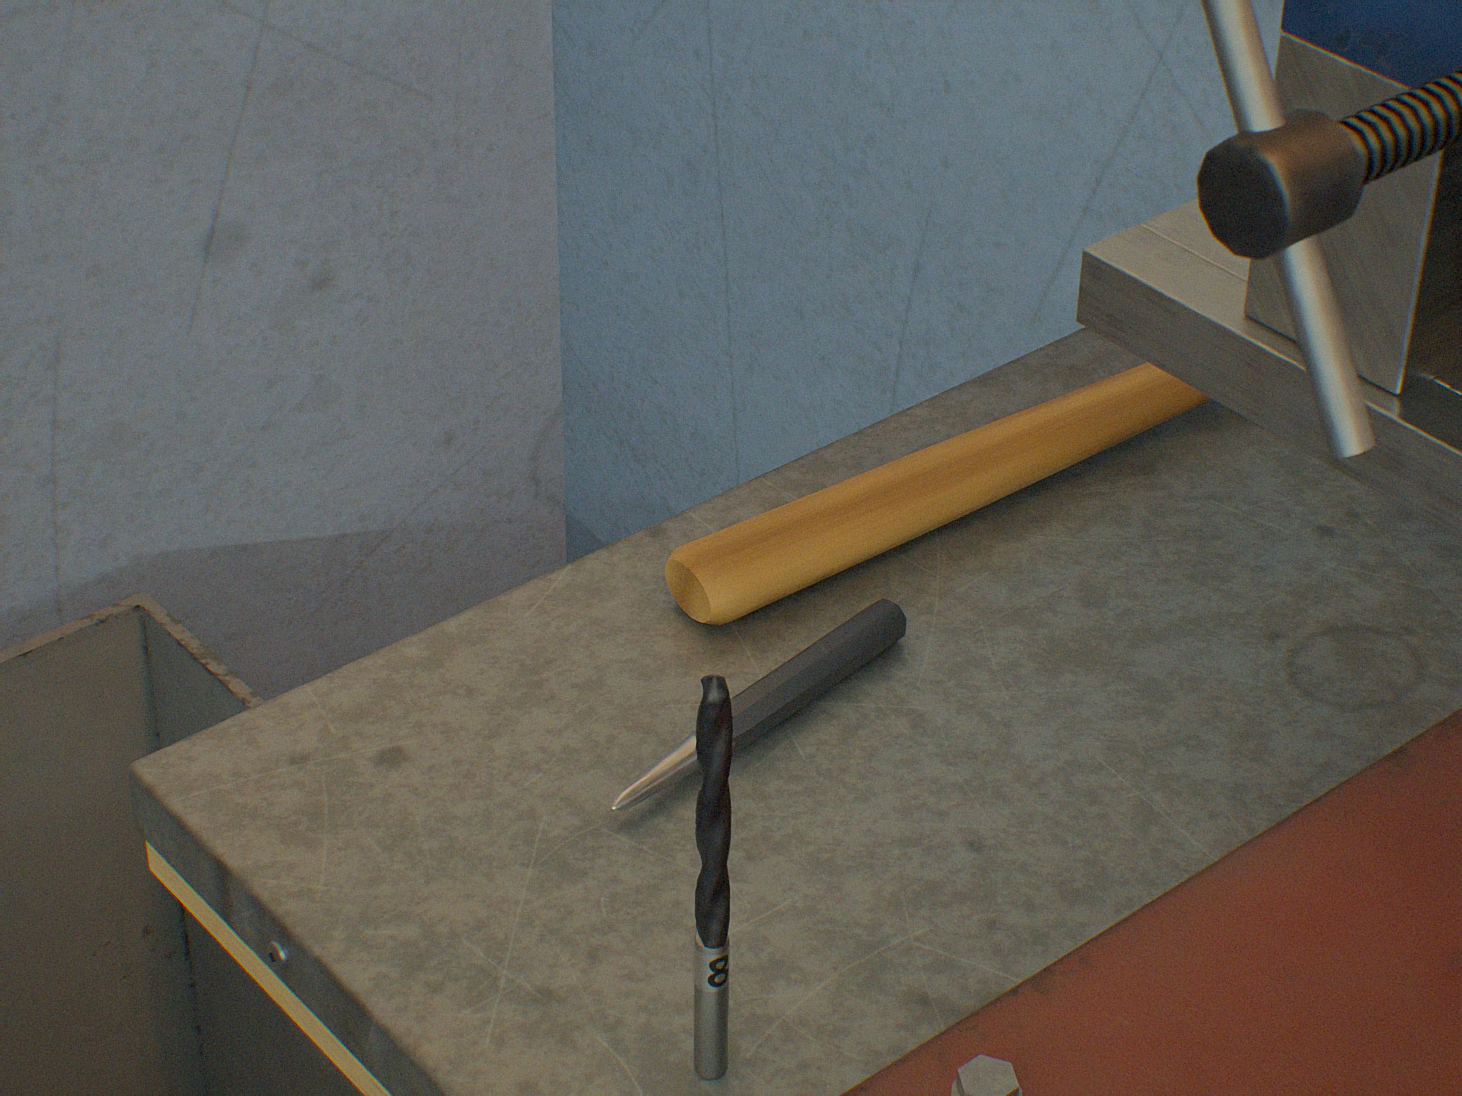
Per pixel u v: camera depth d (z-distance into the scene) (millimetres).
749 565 830
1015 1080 637
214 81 1369
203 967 1557
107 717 1450
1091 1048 655
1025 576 860
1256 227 393
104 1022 1550
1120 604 849
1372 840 716
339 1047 735
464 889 741
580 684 813
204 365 1446
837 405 1414
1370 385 479
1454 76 416
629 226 1506
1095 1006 666
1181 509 891
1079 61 1184
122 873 1508
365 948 722
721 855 645
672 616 841
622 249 1520
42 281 1357
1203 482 904
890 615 823
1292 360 486
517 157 1521
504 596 848
